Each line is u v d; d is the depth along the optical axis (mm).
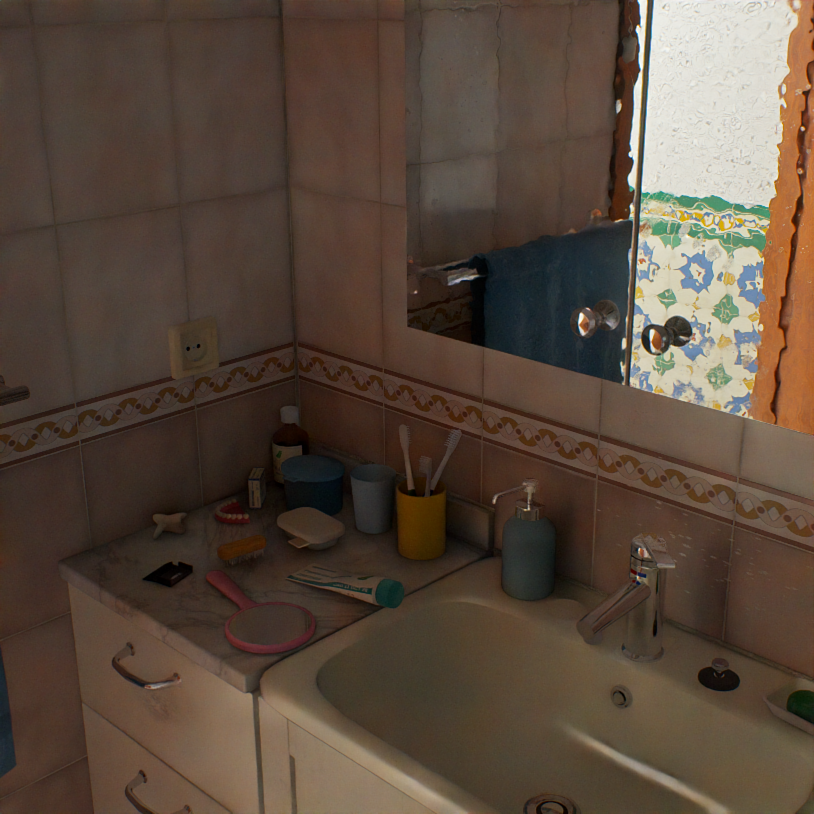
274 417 1960
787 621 1424
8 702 1560
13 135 1527
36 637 1733
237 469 1930
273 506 1888
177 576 1665
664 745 1437
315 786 1425
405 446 1731
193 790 1629
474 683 1617
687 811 1402
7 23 1488
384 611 1577
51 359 1641
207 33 1695
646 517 1533
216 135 1747
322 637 1523
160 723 1649
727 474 1431
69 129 1580
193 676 1550
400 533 1715
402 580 1656
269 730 1451
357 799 1369
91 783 1862
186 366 1794
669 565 1337
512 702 1588
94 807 1877
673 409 1461
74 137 1587
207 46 1700
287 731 1423
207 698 1539
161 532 1779
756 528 1421
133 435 1768
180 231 1742
